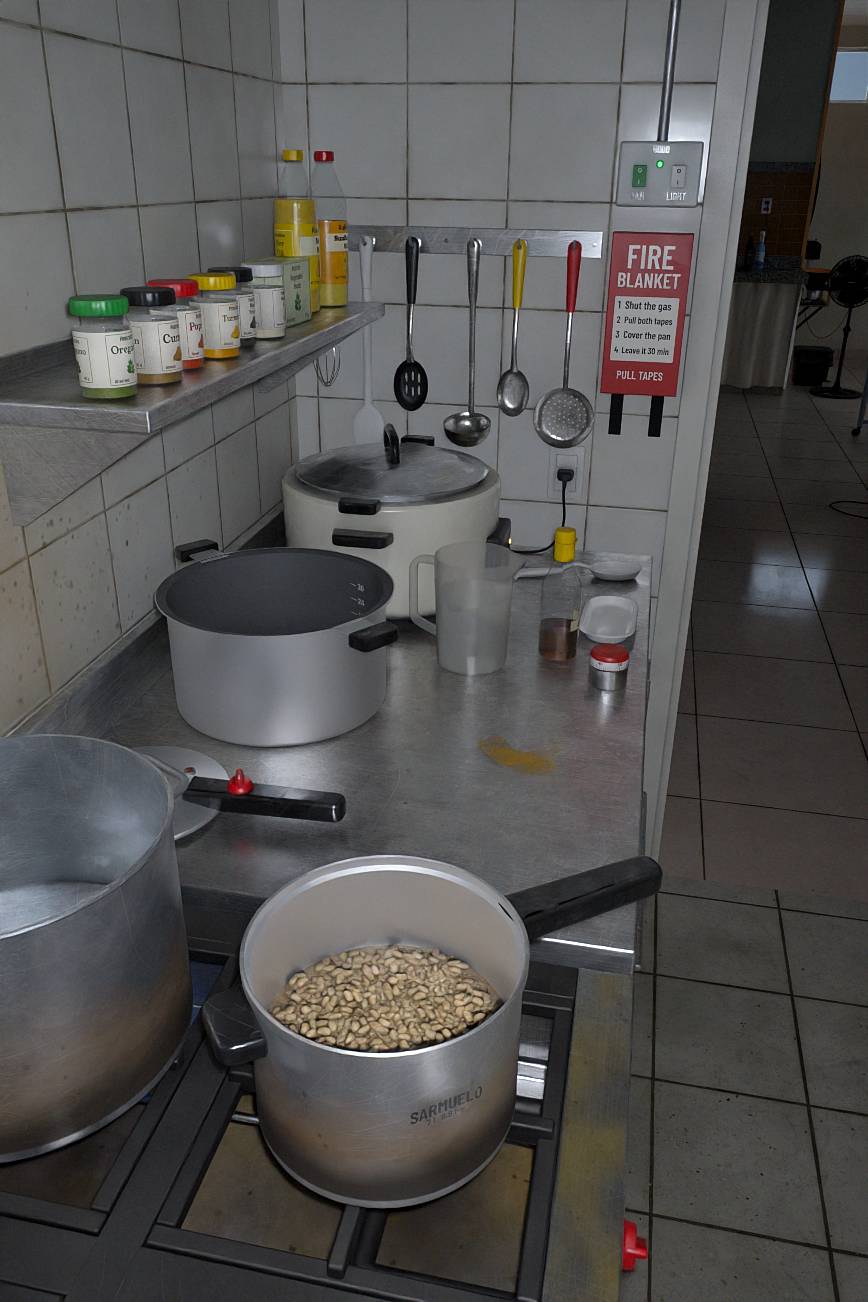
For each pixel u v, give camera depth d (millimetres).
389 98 1938
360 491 1742
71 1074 831
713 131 1840
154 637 1610
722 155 1853
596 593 2000
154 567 1638
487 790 1361
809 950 2387
